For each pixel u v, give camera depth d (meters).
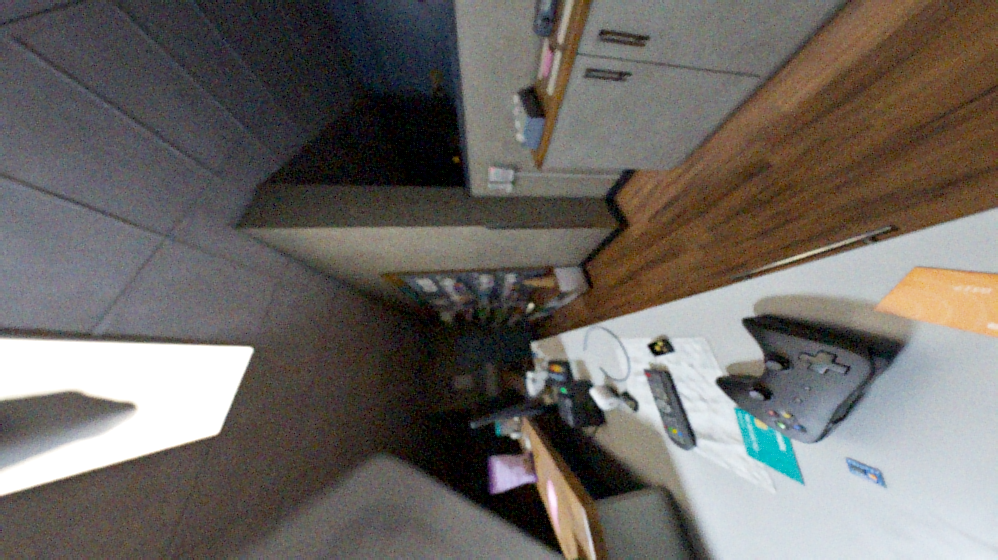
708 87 0.831
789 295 0.243
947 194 0.562
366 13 2.640
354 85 2.999
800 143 0.799
